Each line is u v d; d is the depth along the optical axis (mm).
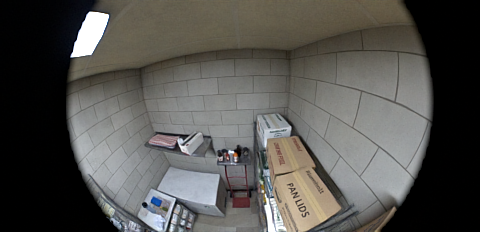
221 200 1242
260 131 1066
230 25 469
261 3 272
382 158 146
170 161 1513
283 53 1133
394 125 122
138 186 565
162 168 1273
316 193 296
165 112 1233
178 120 1279
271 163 602
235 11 325
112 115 501
